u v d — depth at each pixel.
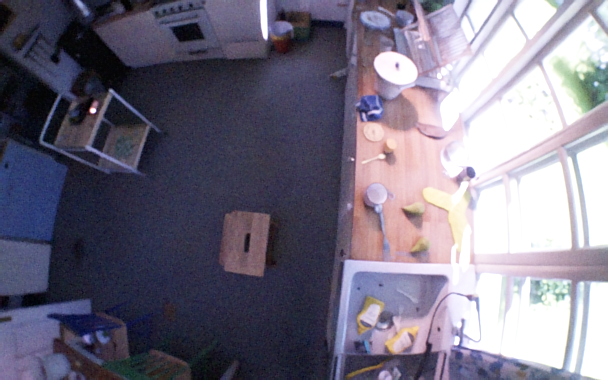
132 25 1.574
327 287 1.644
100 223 1.790
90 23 1.531
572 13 0.335
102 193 1.865
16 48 1.100
